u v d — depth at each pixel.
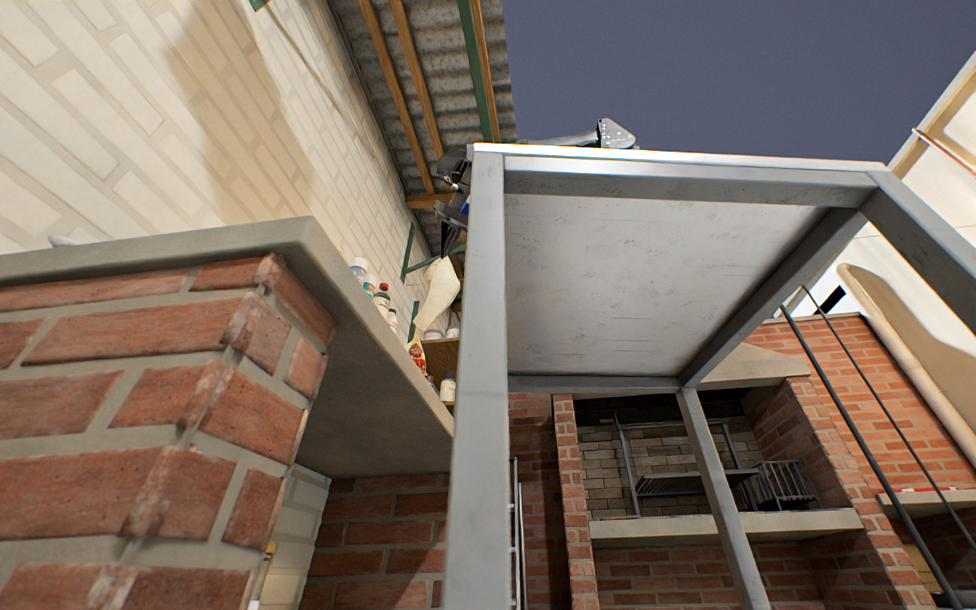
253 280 0.340
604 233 0.415
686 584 2.132
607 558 2.253
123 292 0.362
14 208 0.481
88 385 0.298
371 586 0.929
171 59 0.716
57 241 0.413
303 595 0.935
